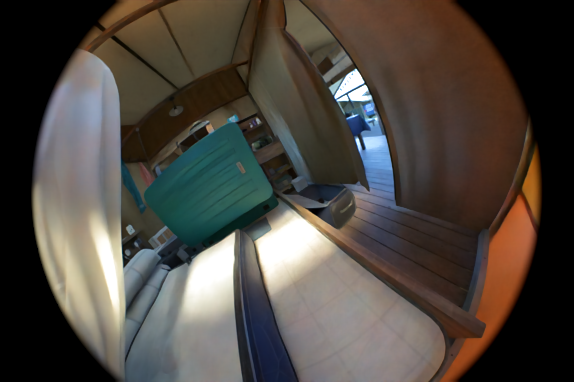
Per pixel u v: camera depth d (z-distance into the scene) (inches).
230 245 15.63
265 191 24.92
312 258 13.51
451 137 7.56
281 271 13.69
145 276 10.82
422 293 3.12
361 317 5.00
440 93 5.67
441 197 13.34
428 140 12.51
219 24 16.59
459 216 9.24
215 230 23.02
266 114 77.89
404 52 6.00
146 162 54.65
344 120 29.00
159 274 14.34
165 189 15.85
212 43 27.44
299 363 3.20
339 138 41.76
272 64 36.02
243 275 10.14
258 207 30.34
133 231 25.82
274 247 18.70
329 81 103.13
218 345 3.21
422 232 16.90
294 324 6.75
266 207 30.52
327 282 9.69
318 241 15.58
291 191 85.80
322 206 33.33
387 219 27.78
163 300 7.74
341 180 55.54
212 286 9.17
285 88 41.96
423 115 10.94
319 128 44.86
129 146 37.31
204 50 29.67
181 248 25.01
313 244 15.54
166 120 56.67
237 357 2.51
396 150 21.26
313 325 6.12
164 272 15.89
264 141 74.36
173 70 29.59
